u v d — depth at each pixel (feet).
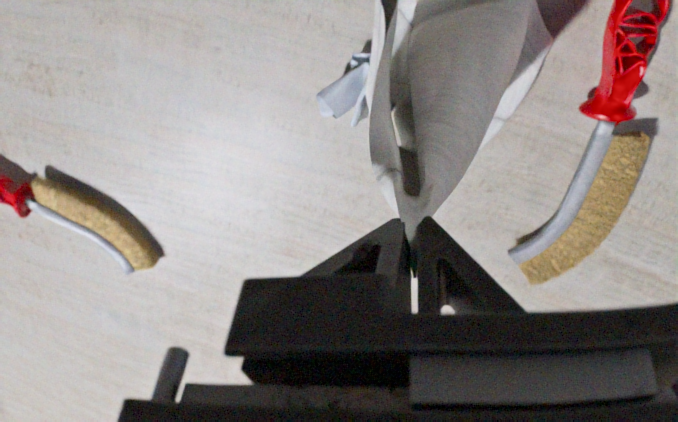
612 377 0.222
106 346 2.052
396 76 1.094
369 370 0.280
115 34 1.239
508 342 0.240
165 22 1.197
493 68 0.737
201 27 1.187
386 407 0.256
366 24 1.108
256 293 0.296
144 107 1.348
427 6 1.053
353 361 0.286
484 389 0.234
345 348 0.257
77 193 1.539
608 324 0.233
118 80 1.315
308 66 1.190
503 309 0.340
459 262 0.379
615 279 1.353
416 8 1.061
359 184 1.347
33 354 2.286
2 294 2.052
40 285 1.924
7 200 1.559
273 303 0.288
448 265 0.385
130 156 1.453
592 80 1.073
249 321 0.283
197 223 1.548
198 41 1.209
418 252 0.395
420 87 0.668
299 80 1.214
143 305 1.835
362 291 0.280
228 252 1.592
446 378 0.242
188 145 1.389
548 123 1.150
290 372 0.293
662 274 1.311
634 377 0.219
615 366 0.225
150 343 1.964
